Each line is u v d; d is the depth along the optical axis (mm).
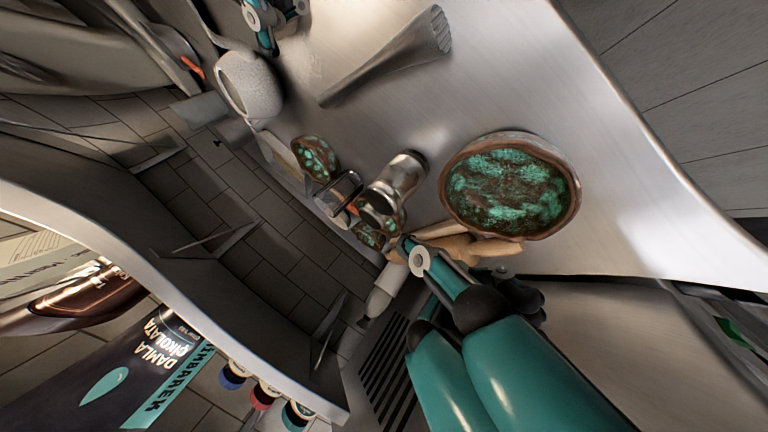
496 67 111
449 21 105
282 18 72
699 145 468
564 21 76
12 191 210
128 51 383
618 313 155
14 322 216
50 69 350
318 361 360
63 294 231
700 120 442
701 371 116
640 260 134
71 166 293
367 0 120
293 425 294
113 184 325
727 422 106
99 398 230
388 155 256
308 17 156
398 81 164
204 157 537
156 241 292
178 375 264
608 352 144
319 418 434
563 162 99
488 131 150
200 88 512
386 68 138
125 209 290
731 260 105
